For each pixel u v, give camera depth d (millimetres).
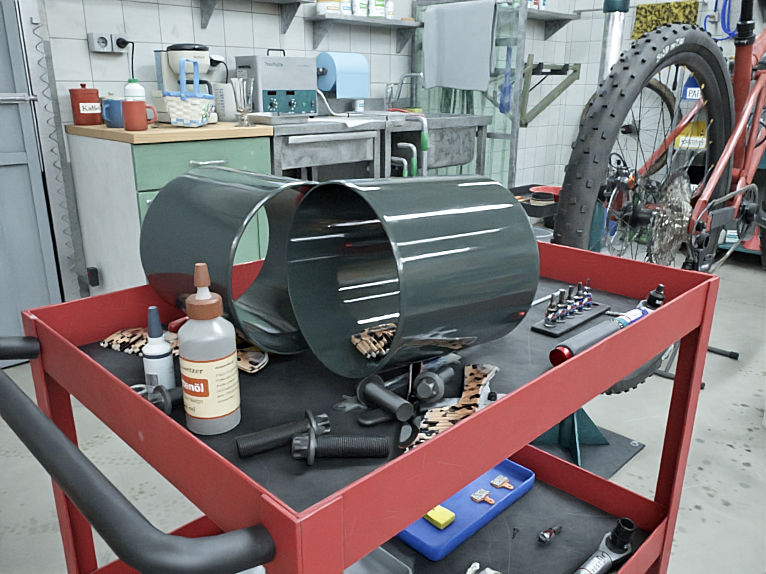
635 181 1265
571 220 1008
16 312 2418
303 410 532
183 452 414
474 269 507
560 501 939
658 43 1057
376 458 465
